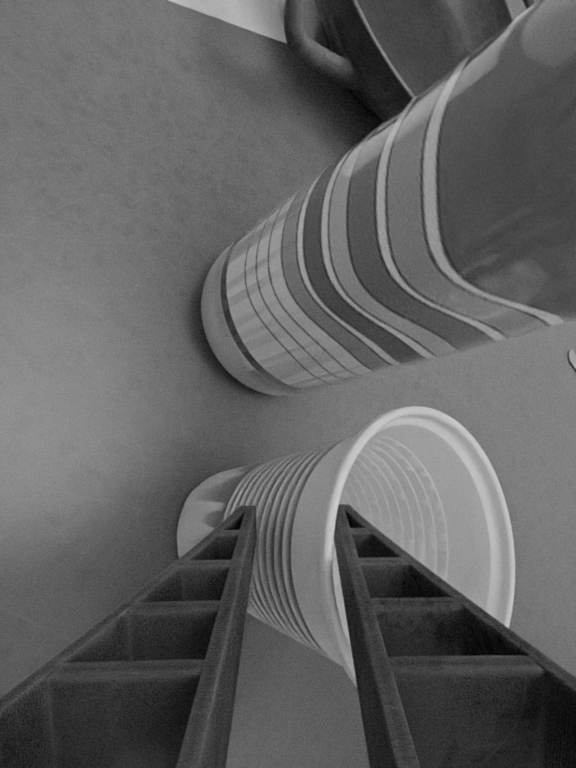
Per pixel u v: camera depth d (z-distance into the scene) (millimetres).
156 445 181
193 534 163
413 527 157
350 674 96
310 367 165
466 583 140
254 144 239
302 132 262
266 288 155
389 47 301
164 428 184
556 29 88
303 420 226
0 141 167
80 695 63
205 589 91
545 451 364
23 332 160
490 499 140
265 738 187
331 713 207
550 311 111
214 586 91
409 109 118
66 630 153
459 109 102
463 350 140
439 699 63
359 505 172
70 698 63
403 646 78
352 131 289
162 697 63
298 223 143
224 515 148
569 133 86
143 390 181
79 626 155
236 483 155
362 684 73
